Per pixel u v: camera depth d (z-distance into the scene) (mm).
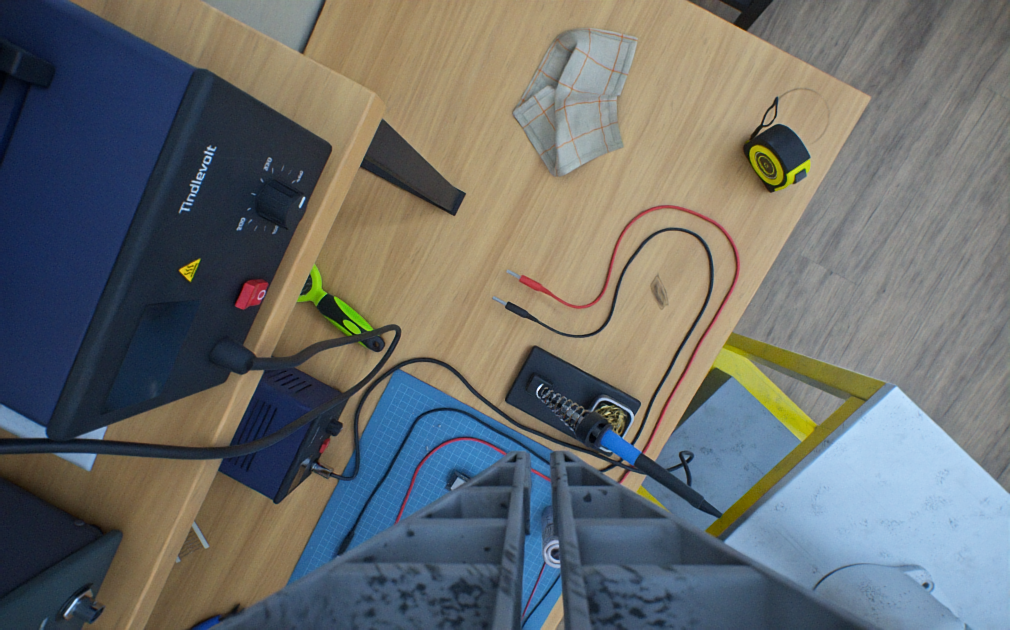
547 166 591
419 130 597
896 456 589
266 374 574
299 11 575
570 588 67
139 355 191
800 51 1296
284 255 266
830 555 607
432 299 618
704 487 1108
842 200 1328
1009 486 1379
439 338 623
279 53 255
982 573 597
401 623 73
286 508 661
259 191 212
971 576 598
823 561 608
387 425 637
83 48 161
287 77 256
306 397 569
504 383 623
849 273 1346
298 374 615
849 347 1367
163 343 201
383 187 607
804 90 565
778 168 526
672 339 604
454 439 630
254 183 206
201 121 163
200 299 210
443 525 88
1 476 291
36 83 159
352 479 637
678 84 573
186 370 227
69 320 171
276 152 209
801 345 1375
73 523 275
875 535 601
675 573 70
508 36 579
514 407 626
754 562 72
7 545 247
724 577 69
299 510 660
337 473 651
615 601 71
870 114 1301
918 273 1335
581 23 573
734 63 566
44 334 172
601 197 592
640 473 617
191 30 257
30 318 172
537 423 626
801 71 563
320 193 261
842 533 603
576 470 116
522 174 595
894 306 1348
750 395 1080
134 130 163
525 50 580
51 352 173
